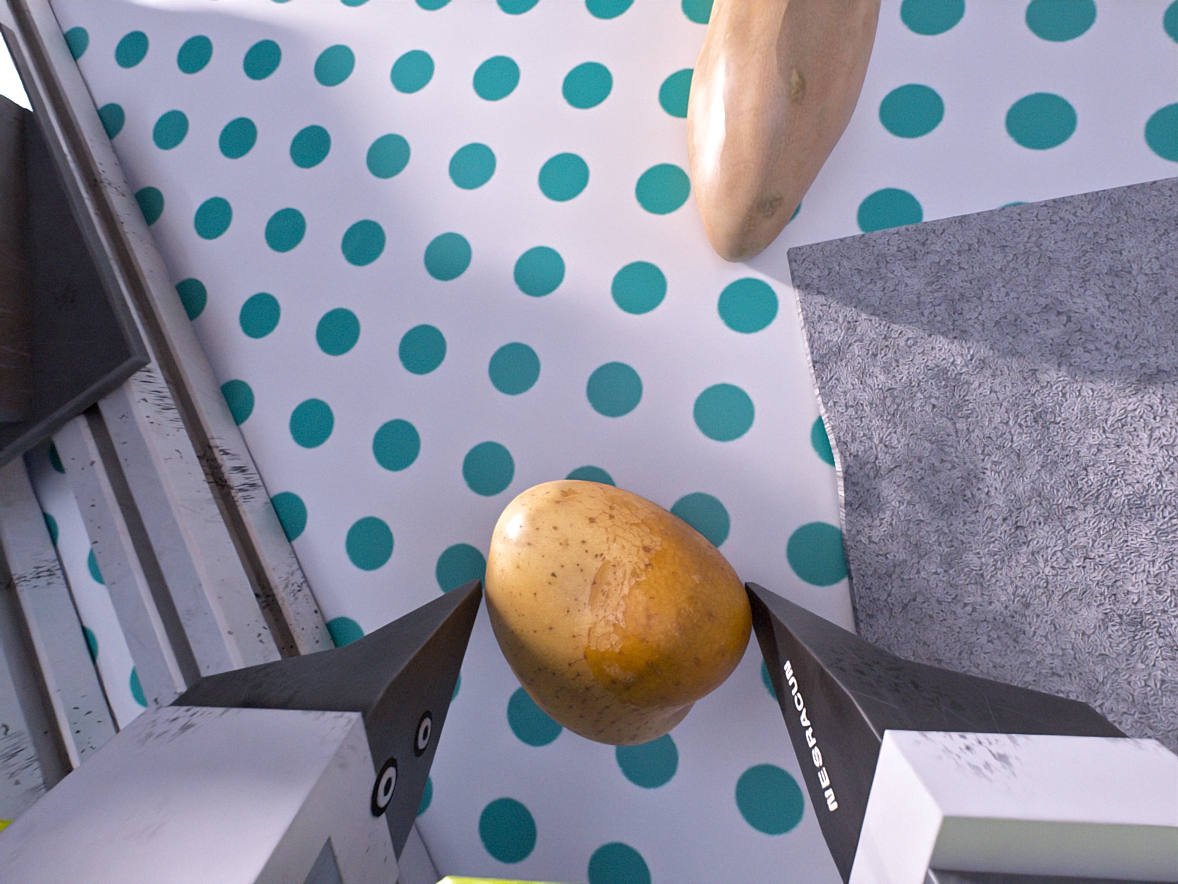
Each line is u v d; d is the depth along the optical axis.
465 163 0.190
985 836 0.051
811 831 0.143
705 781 0.150
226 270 0.205
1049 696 0.069
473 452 0.176
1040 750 0.058
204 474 0.173
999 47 0.159
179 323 0.197
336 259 0.196
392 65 0.202
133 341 0.153
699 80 0.142
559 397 0.173
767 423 0.159
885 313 0.153
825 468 0.154
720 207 0.142
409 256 0.190
